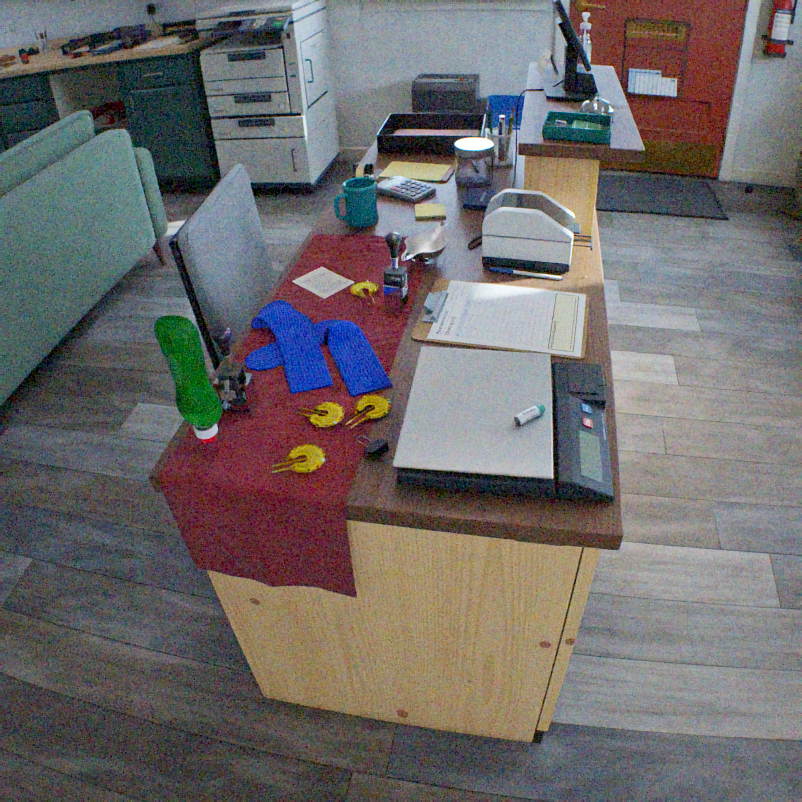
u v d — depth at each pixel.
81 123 2.514
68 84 3.757
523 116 1.508
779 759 1.228
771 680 1.374
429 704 1.288
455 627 1.073
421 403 0.990
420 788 1.266
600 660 1.468
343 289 1.354
